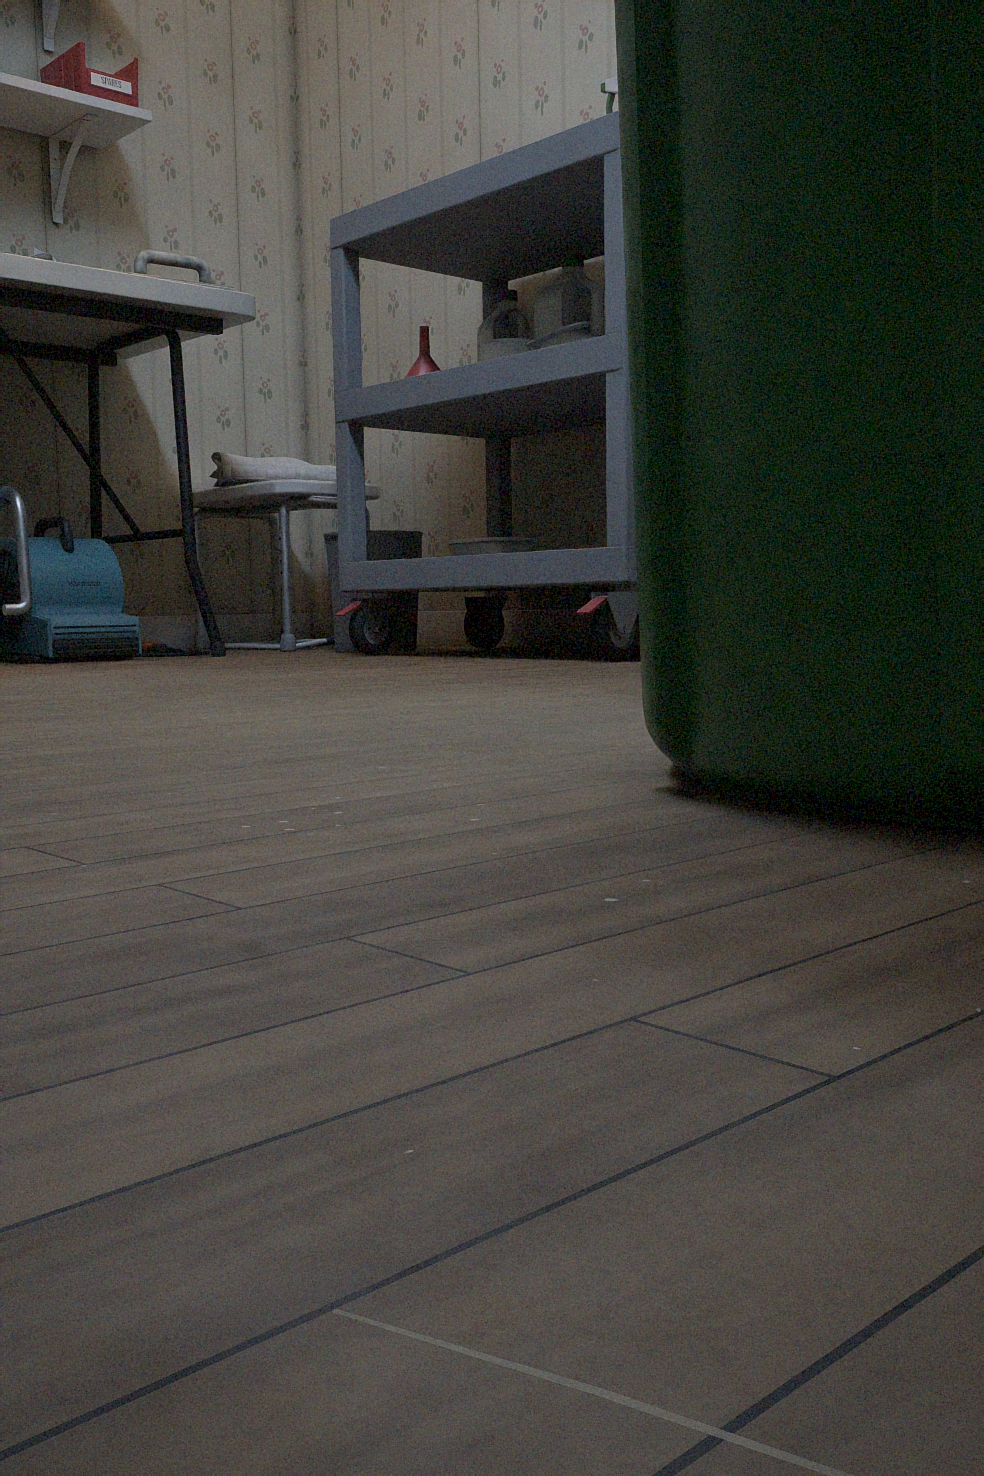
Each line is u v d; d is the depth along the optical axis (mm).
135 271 2648
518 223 2475
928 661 551
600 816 624
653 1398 168
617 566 2157
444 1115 262
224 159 3372
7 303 2455
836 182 554
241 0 3375
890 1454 156
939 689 549
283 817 639
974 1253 203
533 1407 167
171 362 2747
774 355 590
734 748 643
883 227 541
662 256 661
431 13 3093
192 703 1424
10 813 667
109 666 2411
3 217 3004
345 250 2621
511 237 2569
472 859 525
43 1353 181
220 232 3377
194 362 3351
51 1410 168
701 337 637
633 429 694
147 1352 180
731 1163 238
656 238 660
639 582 702
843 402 564
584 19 2757
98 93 2889
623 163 679
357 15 3288
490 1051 299
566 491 2906
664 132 654
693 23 619
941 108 507
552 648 2930
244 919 431
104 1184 234
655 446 673
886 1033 307
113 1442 161
